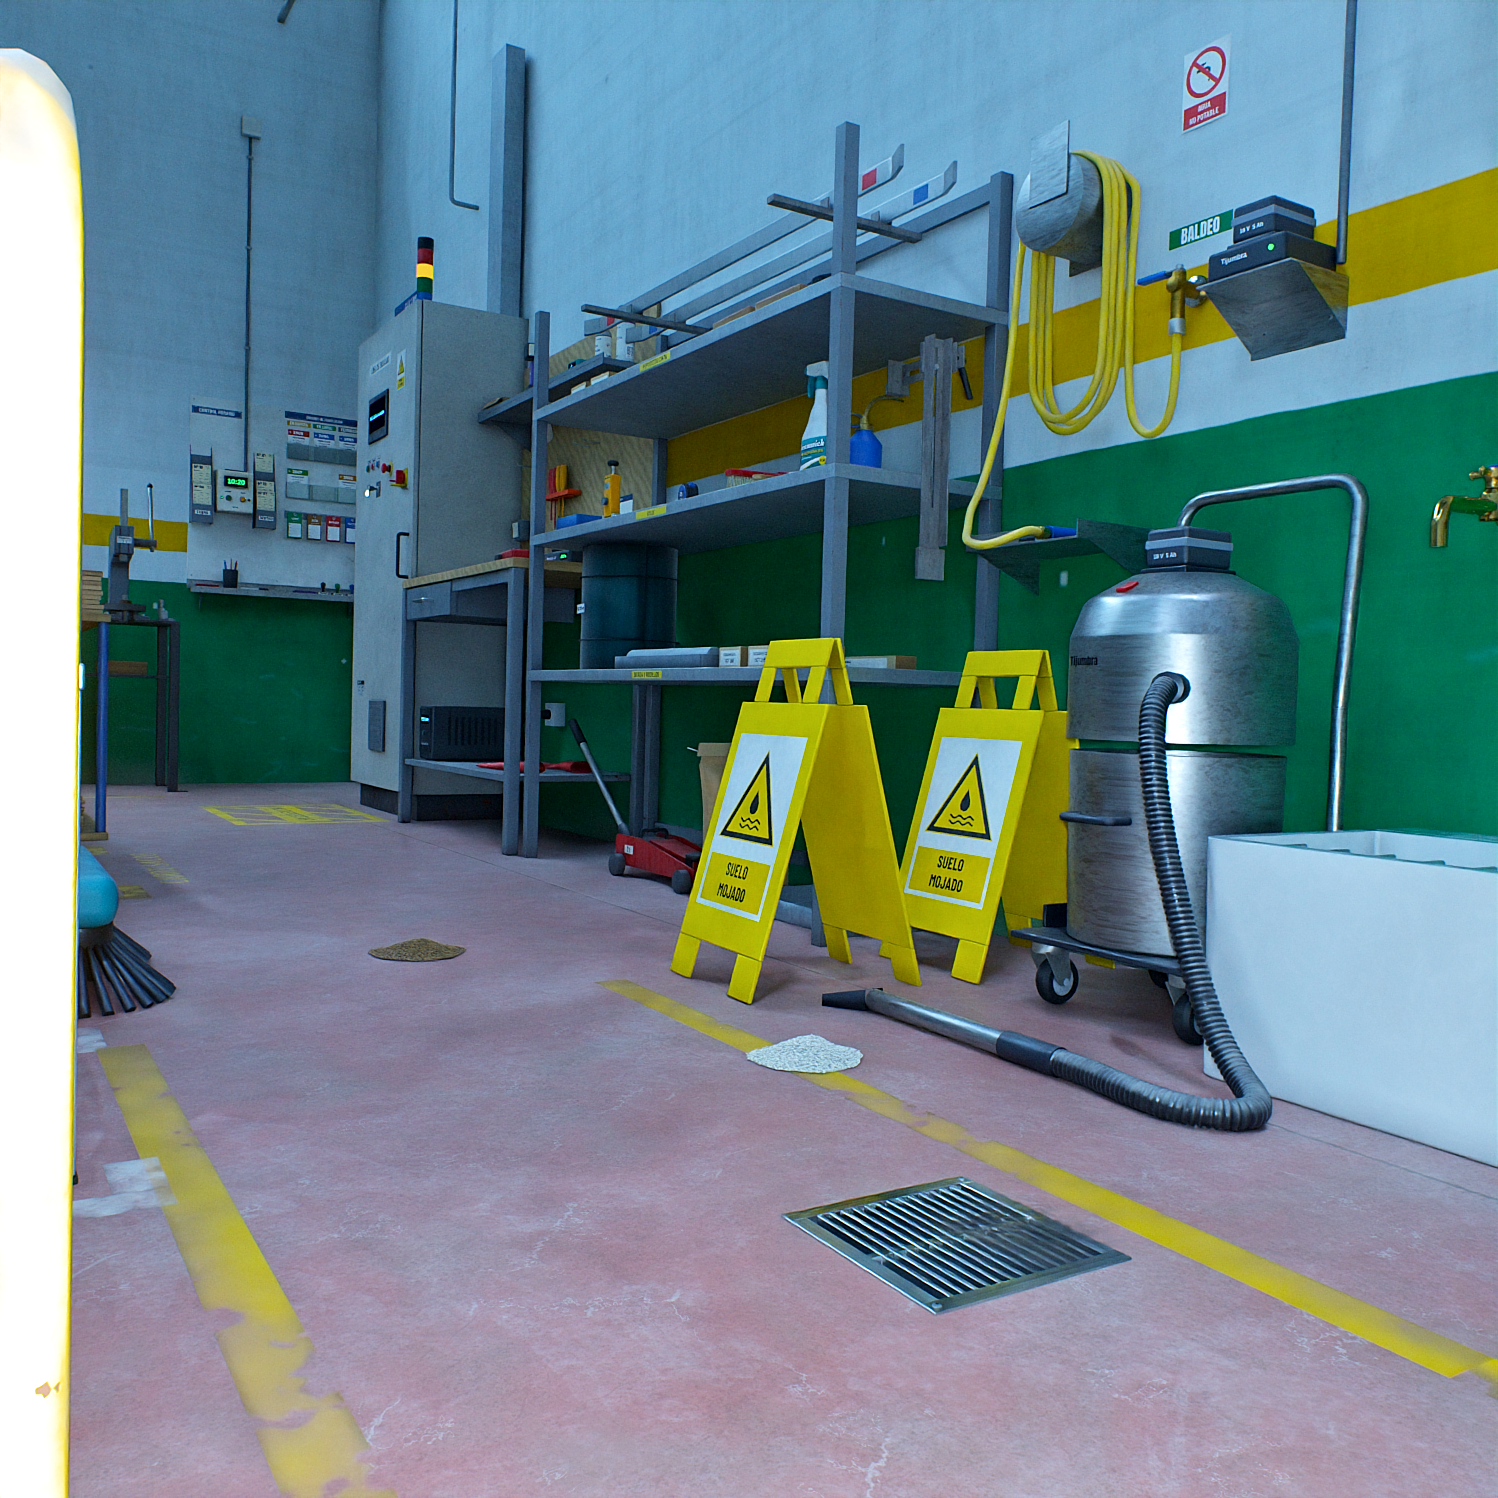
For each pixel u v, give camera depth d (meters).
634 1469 0.813
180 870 3.412
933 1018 1.904
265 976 2.180
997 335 2.758
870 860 2.265
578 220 4.673
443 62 5.959
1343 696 1.999
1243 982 1.681
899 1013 1.969
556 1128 1.453
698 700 3.904
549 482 4.730
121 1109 1.472
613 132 4.434
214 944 2.440
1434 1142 1.467
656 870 3.400
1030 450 2.720
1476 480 1.929
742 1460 0.826
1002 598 2.789
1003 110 2.798
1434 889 1.465
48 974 0.271
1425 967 1.475
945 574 2.948
